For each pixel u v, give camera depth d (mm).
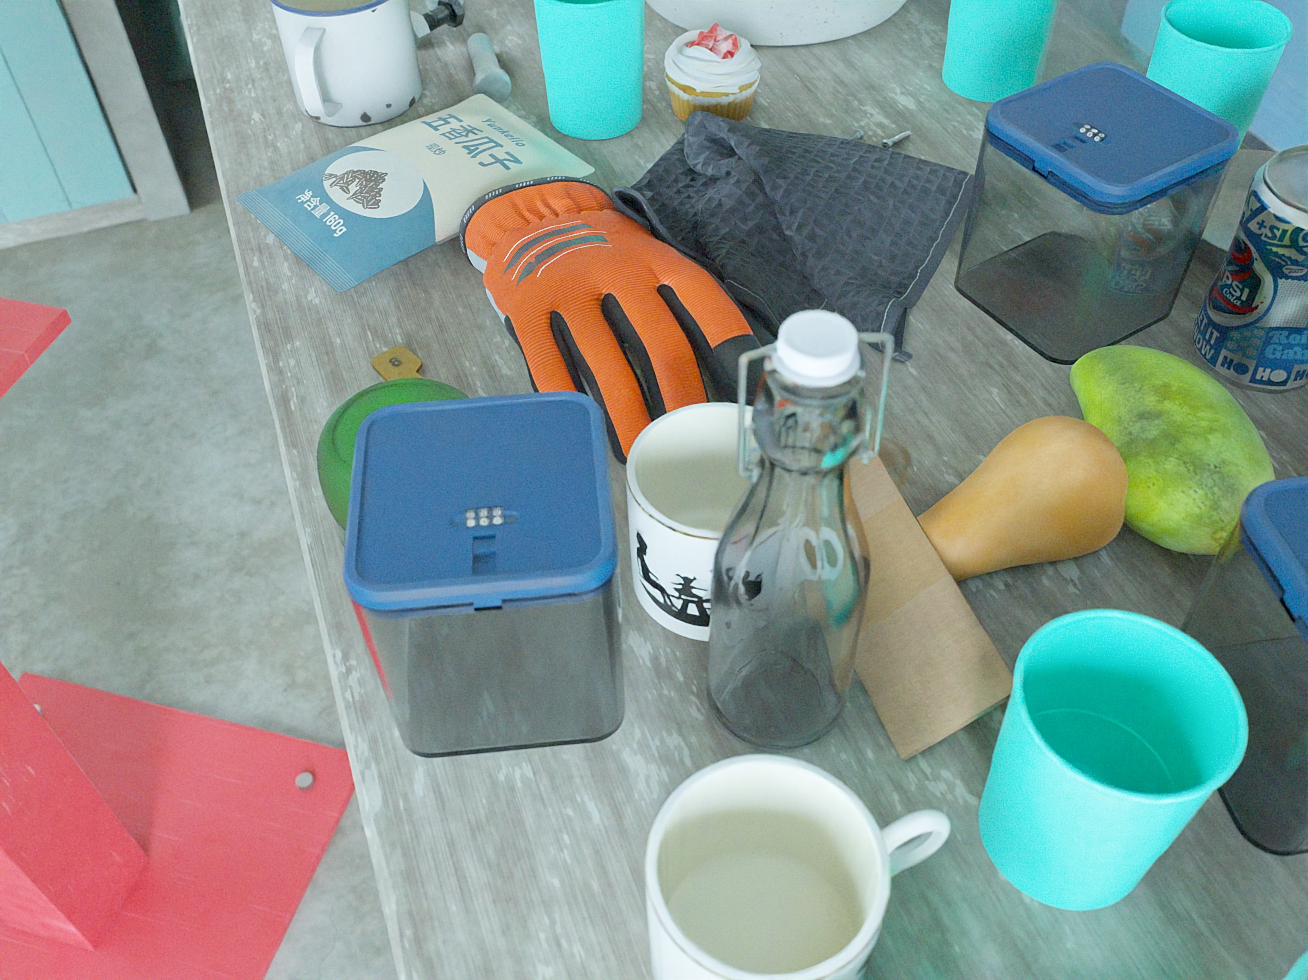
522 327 617
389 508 446
